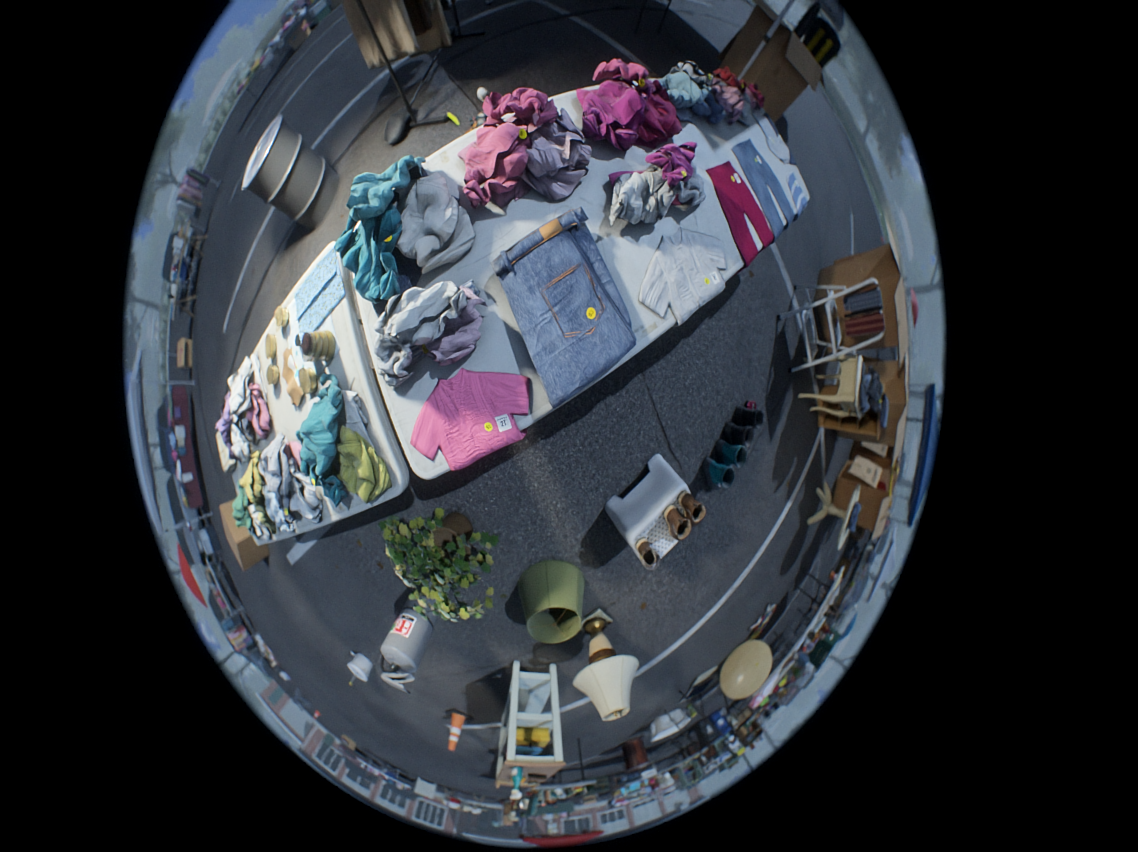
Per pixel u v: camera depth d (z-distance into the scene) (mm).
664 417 1165
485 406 564
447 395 565
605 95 547
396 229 513
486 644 1060
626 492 1141
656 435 1160
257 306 1208
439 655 1038
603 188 604
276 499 416
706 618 1044
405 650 534
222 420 407
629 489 1142
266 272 1227
